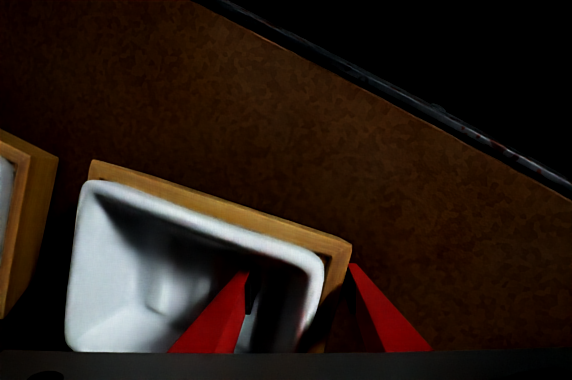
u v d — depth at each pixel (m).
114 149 0.266
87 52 0.262
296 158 0.235
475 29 0.985
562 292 0.207
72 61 0.266
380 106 0.219
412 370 0.090
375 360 0.095
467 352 0.097
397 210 0.224
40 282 0.300
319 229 0.237
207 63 0.242
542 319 0.211
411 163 0.219
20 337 0.314
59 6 0.264
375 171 0.224
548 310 0.210
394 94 0.217
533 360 0.092
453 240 0.218
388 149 0.221
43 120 0.279
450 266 0.220
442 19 1.001
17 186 0.245
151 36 0.249
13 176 0.247
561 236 0.204
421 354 0.097
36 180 0.255
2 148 0.245
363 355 0.097
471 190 0.213
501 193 0.209
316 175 0.233
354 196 0.229
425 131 0.215
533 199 0.205
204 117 0.247
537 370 0.088
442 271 0.222
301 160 0.234
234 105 0.241
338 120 0.226
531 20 0.950
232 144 0.244
